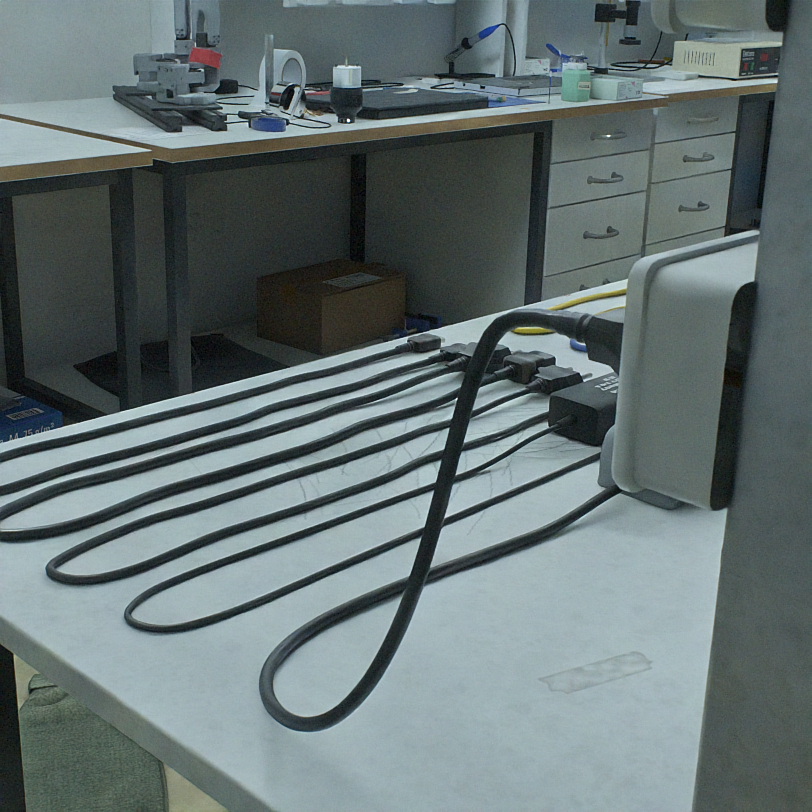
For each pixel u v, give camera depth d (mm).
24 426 2303
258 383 985
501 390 985
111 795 1778
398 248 3425
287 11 3200
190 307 3215
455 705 574
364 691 497
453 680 593
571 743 548
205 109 2475
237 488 795
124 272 2247
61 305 2950
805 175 328
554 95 3177
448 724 559
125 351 2292
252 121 2456
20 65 2733
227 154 2304
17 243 2832
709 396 353
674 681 597
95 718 1959
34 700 1993
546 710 572
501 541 734
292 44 3237
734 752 384
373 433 890
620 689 590
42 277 2897
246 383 984
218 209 3201
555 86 3171
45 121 2493
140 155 2175
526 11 3575
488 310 3249
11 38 2704
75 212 2916
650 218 3450
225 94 3016
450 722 561
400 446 869
